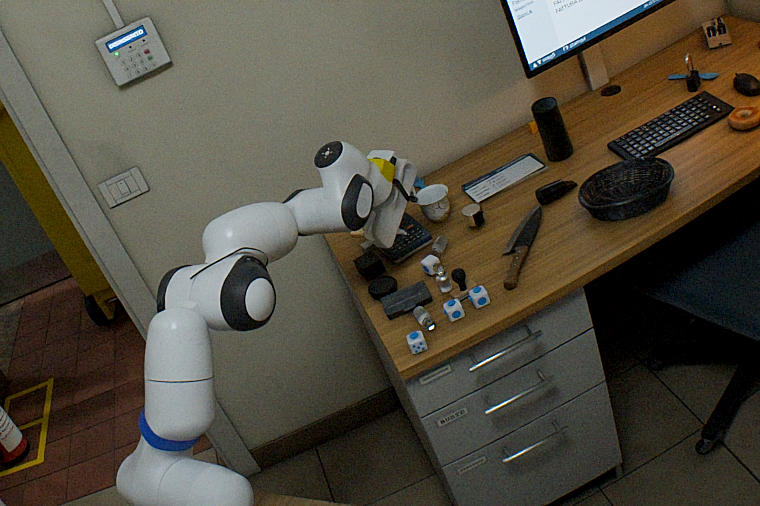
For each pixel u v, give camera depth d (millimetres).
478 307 1509
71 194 2021
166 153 2030
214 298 1189
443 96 2061
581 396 1558
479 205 1783
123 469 1178
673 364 1910
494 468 1588
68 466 2760
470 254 1694
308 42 1987
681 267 1644
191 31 1952
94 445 2819
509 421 1552
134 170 2025
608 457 1628
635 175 1608
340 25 1983
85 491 2580
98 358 3409
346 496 2080
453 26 2012
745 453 1521
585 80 2092
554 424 1556
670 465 1624
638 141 1723
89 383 3246
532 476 1611
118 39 1911
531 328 1487
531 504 1640
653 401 1837
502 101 2082
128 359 3298
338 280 2180
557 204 1698
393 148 2087
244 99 2011
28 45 1923
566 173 1790
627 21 1901
